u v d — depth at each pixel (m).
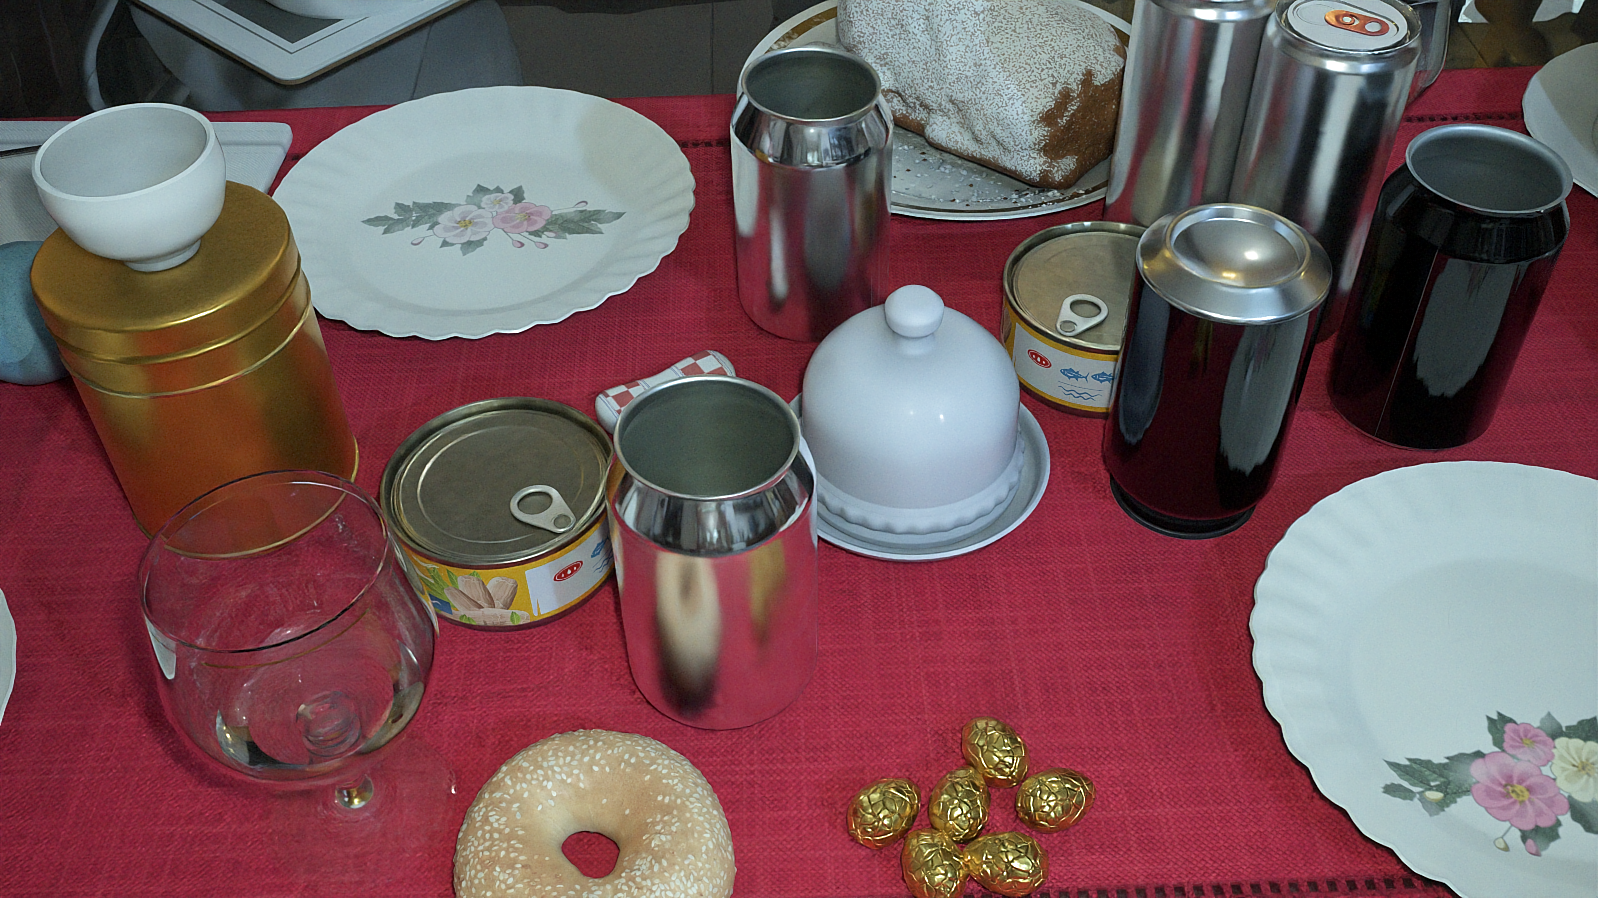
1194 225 0.541
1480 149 0.583
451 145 0.774
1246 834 0.495
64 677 0.549
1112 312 0.627
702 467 0.523
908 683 0.540
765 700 0.512
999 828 0.499
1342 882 0.482
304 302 0.558
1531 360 0.657
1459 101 0.801
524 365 0.666
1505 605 0.554
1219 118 0.621
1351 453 0.618
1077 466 0.616
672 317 0.687
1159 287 0.518
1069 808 0.488
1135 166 0.650
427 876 0.489
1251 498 0.570
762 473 0.521
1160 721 0.527
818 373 0.566
